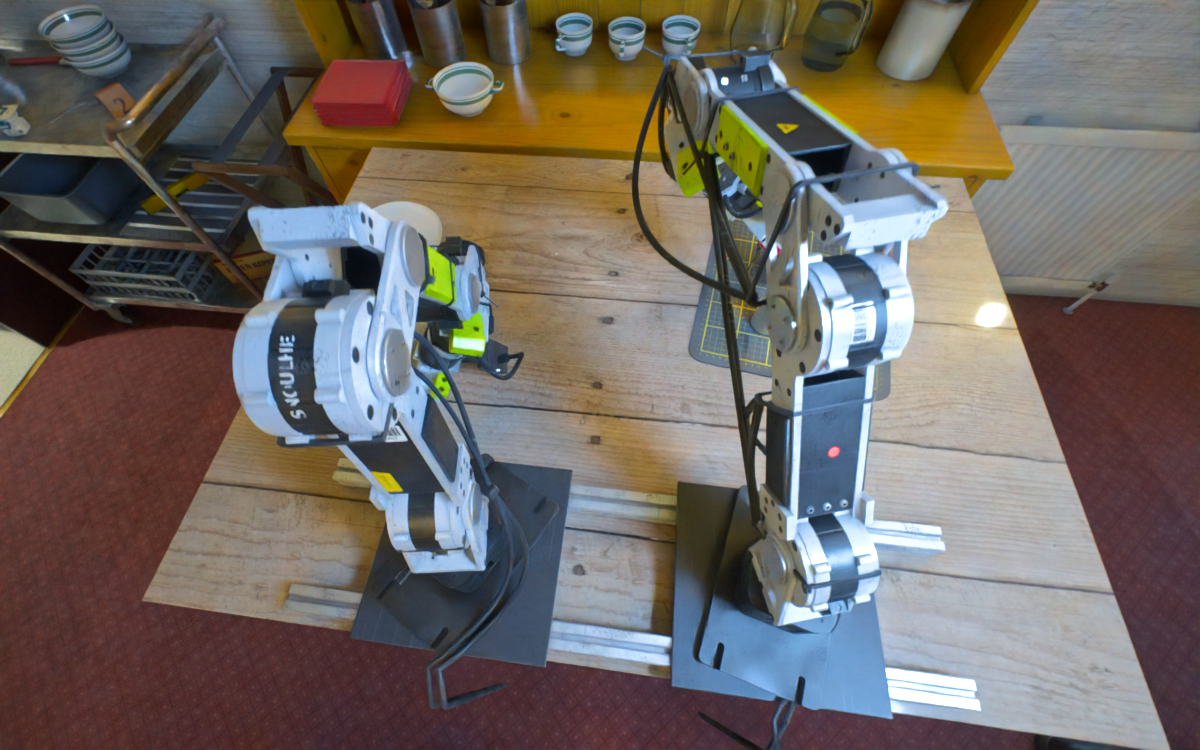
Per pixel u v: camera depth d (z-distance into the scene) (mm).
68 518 1610
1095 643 566
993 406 712
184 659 1398
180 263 1769
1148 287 1803
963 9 987
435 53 1170
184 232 1516
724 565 577
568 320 813
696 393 740
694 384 747
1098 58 1199
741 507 609
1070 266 1666
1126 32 1147
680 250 879
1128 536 1469
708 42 1213
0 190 1475
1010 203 1492
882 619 585
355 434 293
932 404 717
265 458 713
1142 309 1856
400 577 583
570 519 655
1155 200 1426
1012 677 553
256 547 652
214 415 1776
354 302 279
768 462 435
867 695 519
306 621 606
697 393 739
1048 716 535
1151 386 1702
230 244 1481
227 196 1589
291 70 1408
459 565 515
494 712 1311
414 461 391
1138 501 1517
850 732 1264
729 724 1281
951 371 742
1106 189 1410
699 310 810
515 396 748
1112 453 1592
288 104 1473
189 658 1399
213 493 690
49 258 1927
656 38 1230
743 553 583
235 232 1495
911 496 654
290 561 642
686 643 549
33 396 1842
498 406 741
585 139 1048
